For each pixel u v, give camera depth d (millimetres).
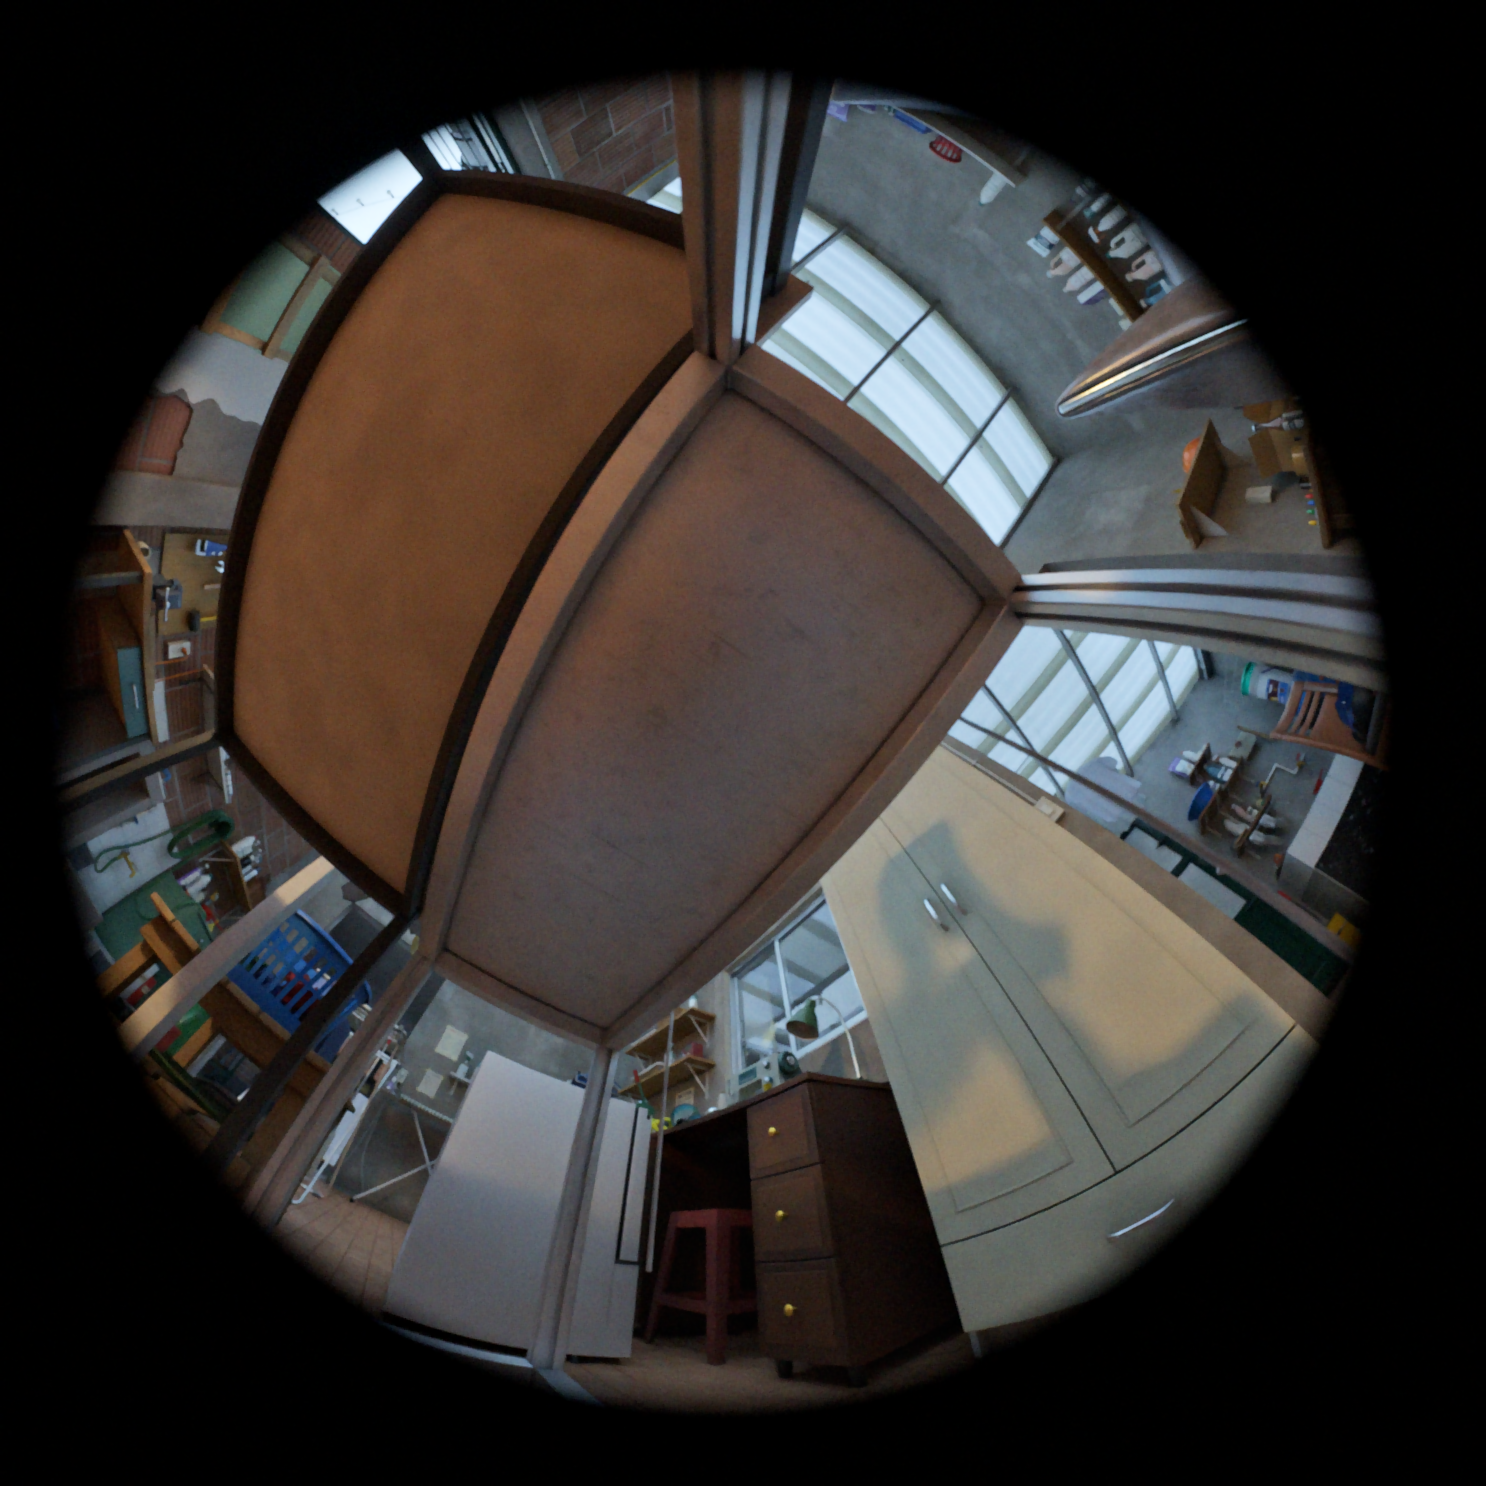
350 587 341
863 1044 1149
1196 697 2003
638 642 348
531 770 392
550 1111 695
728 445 285
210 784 1028
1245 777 1355
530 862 437
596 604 334
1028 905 679
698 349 220
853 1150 586
